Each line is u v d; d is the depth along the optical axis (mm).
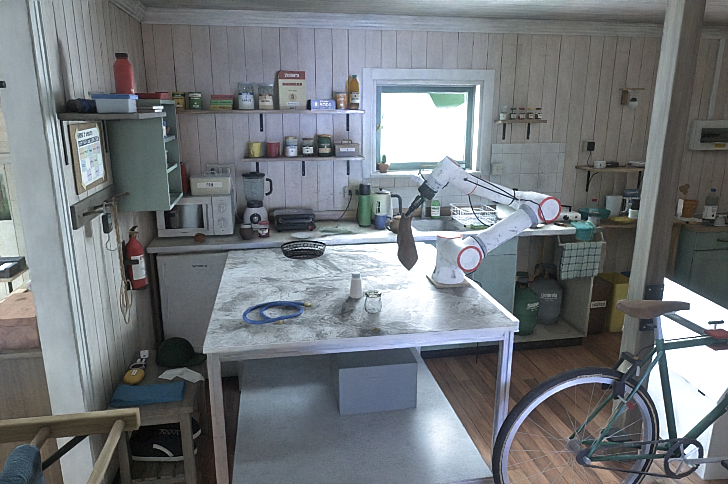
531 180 3965
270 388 2818
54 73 1841
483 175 3895
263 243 3150
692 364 2563
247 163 3567
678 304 1941
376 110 3723
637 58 3891
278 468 2197
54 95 1831
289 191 3665
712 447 2429
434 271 2476
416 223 3737
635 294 2415
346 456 2273
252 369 3021
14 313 2006
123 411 937
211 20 3295
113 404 2184
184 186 3226
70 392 1950
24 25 1639
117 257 2514
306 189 3683
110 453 846
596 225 3559
